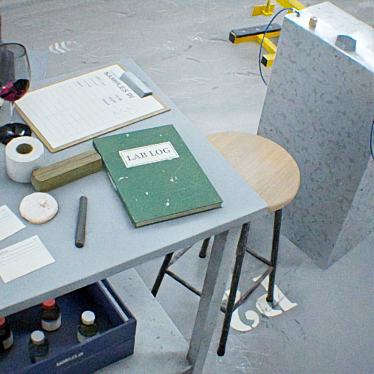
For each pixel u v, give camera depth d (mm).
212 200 1340
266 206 1374
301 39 2051
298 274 2382
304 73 2102
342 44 1940
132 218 1281
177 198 1331
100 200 1325
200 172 1396
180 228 1297
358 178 2106
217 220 1326
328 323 2234
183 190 1350
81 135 1454
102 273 1201
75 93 1564
